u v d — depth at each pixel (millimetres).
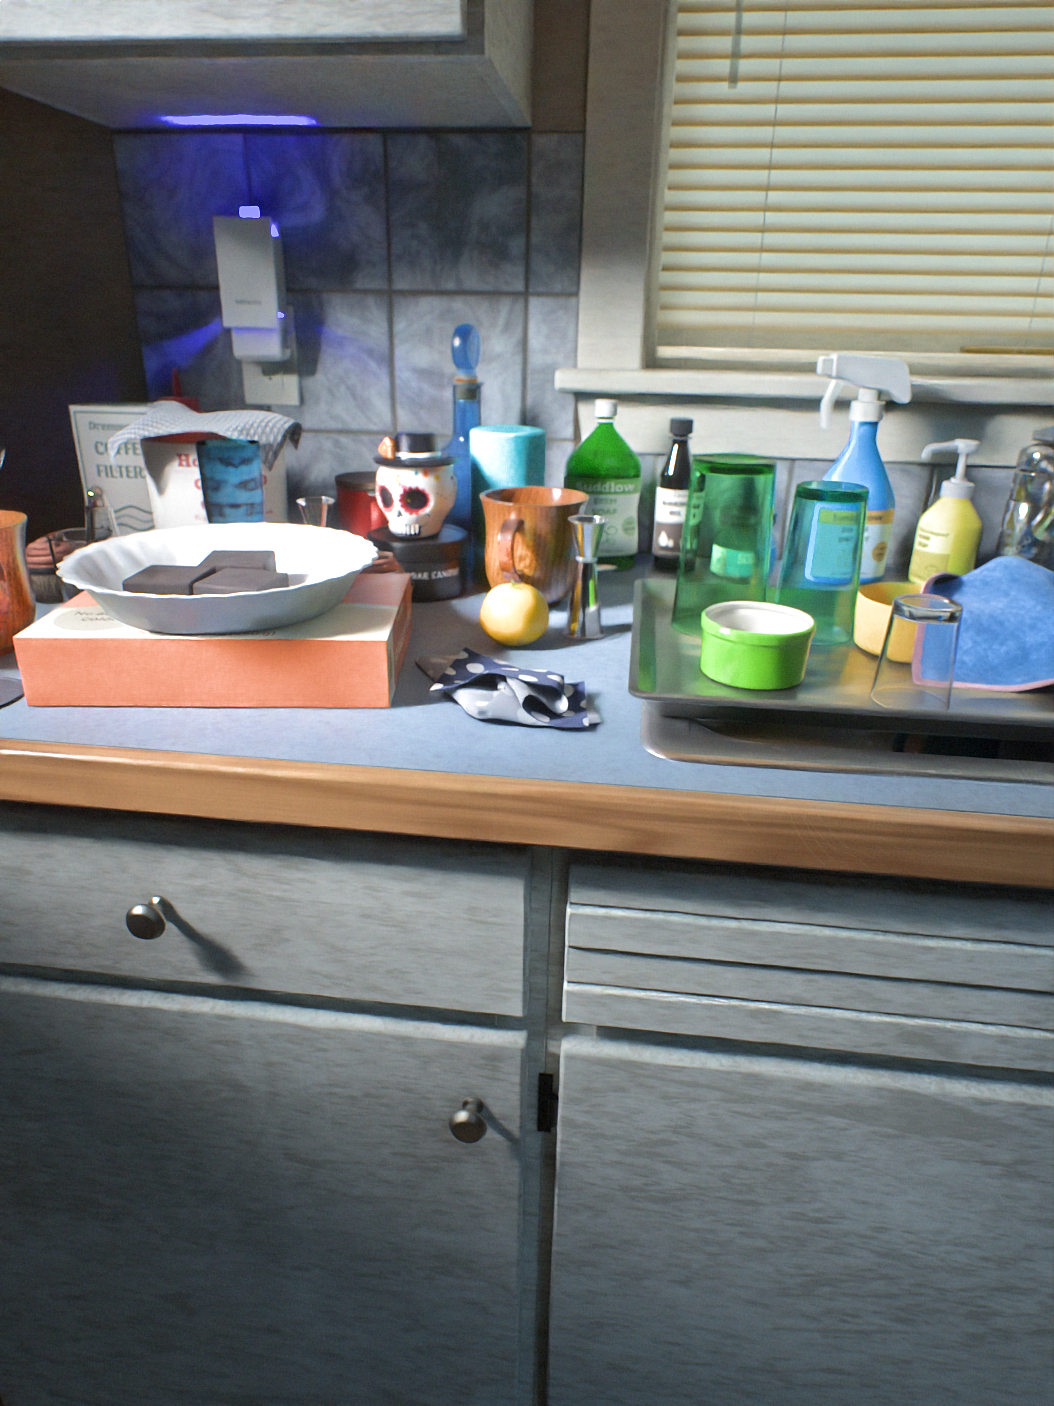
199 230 1058
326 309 1074
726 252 1021
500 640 786
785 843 545
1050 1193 656
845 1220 691
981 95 937
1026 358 1015
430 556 901
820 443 1056
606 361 1050
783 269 1021
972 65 930
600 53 937
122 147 1034
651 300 1072
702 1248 721
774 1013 625
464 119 951
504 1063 673
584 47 951
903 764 590
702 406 1057
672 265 1033
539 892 635
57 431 1182
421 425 1112
